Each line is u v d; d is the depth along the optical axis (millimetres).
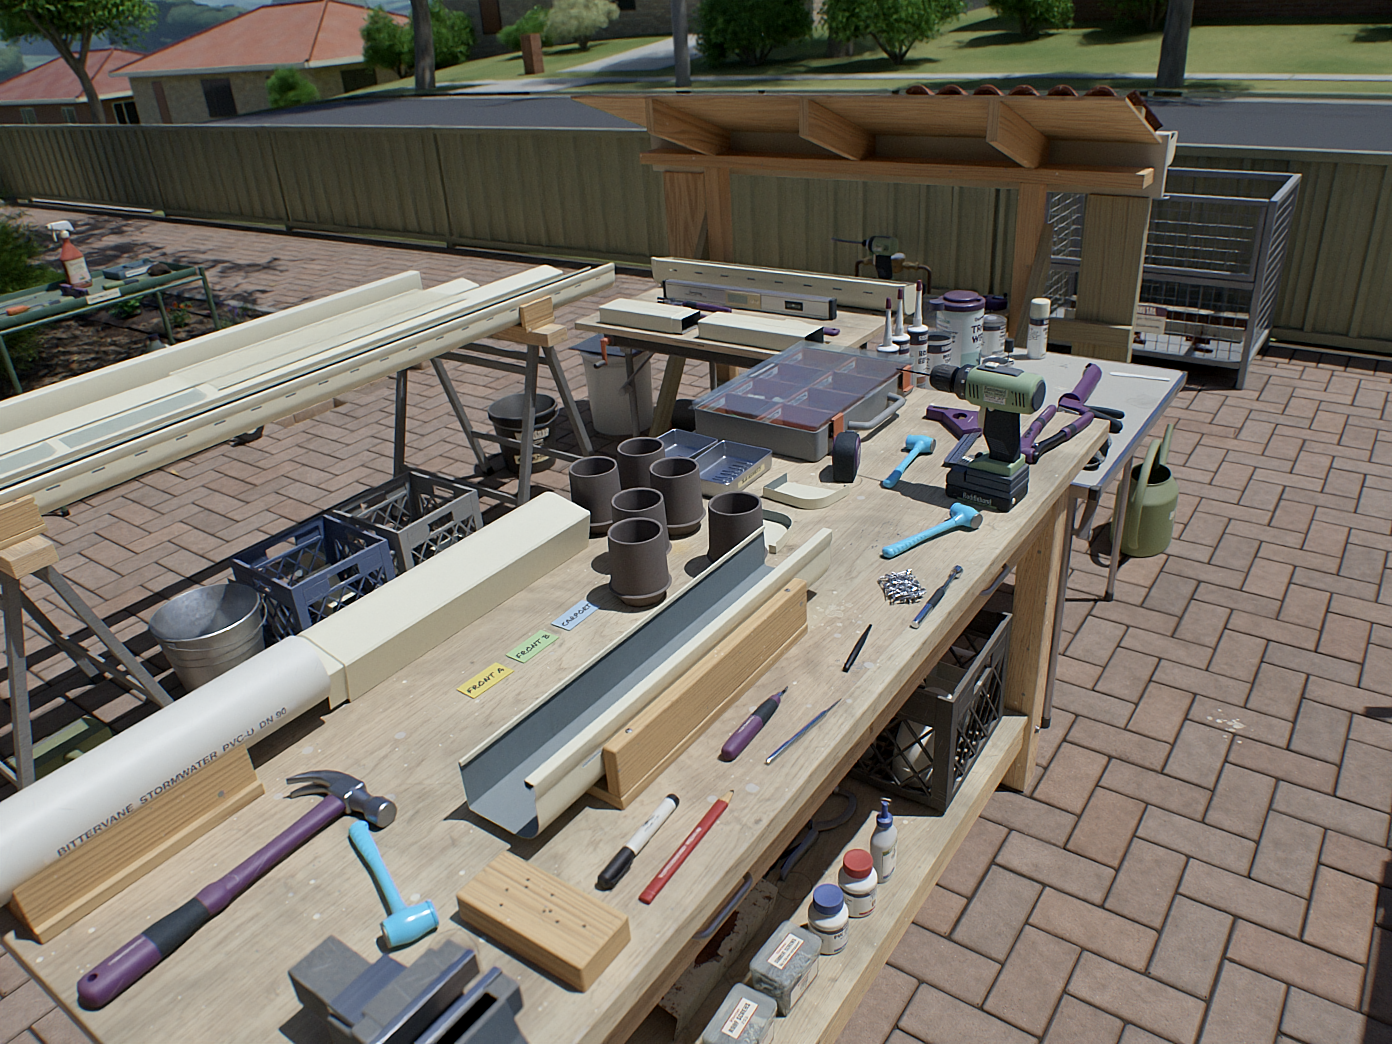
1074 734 2471
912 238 5685
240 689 1162
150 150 9898
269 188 9012
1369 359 4567
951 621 1430
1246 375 4483
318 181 8582
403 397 3615
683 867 1029
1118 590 3022
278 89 32098
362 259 7763
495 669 1353
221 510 3929
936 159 3454
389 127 7743
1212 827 2177
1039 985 1865
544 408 4114
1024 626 2123
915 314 2413
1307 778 2281
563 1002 898
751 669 1276
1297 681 2589
